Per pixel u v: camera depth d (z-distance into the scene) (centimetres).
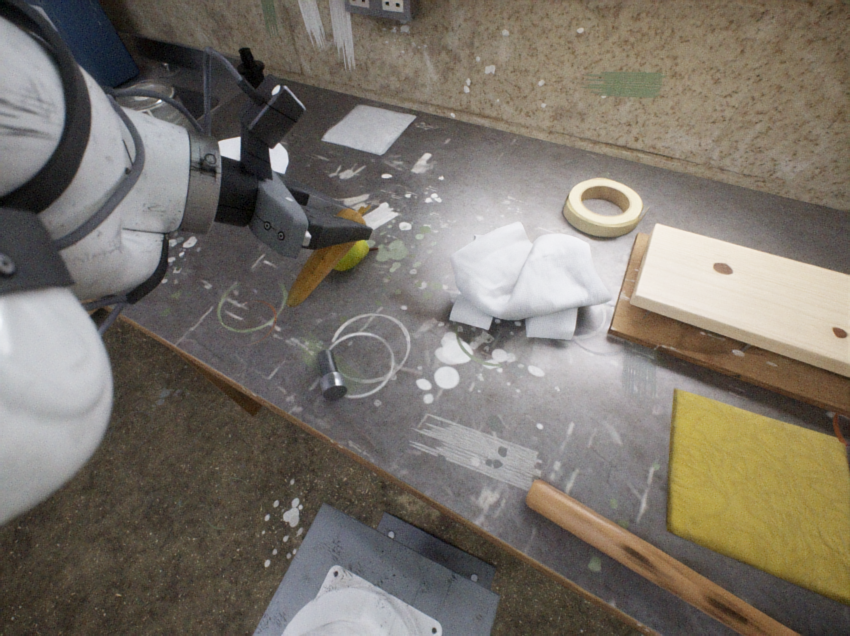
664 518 38.3
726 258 49.7
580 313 52.6
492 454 42.7
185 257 63.1
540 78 68.3
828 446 40.9
